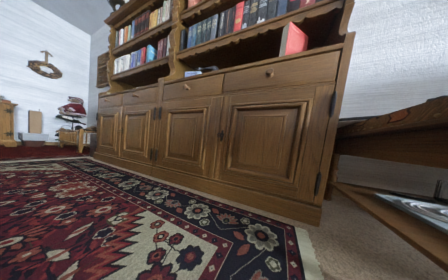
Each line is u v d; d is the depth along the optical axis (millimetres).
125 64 1003
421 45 526
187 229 325
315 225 377
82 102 1848
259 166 453
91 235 284
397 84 557
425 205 349
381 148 314
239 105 489
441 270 265
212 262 242
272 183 444
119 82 1162
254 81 465
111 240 274
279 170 427
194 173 602
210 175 553
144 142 760
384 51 574
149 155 757
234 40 576
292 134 417
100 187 534
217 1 614
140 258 239
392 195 443
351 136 417
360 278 235
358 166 618
